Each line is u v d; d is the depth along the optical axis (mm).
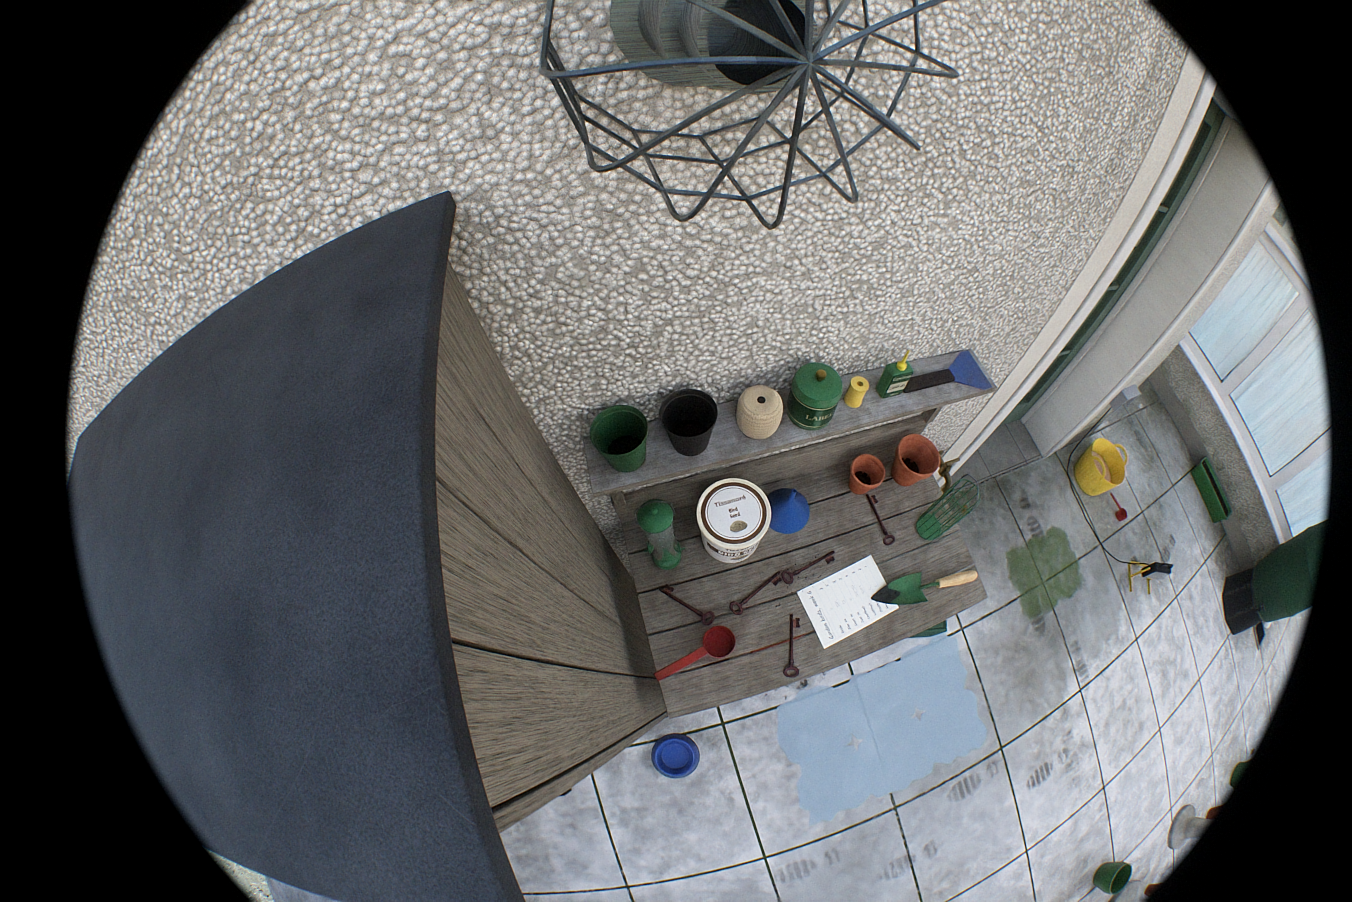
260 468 227
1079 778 1254
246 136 194
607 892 1204
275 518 212
